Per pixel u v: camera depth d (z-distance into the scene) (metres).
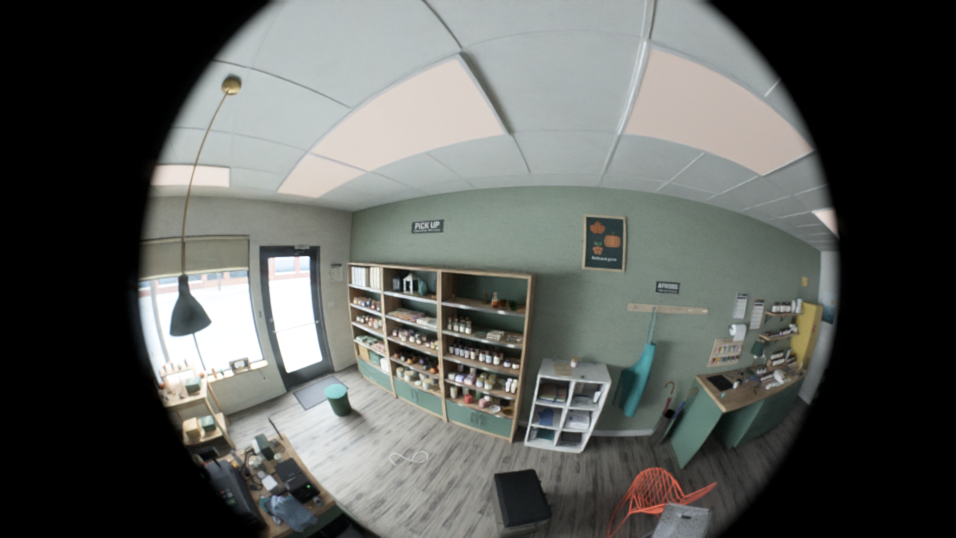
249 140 0.392
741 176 0.487
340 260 2.731
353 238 2.840
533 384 1.932
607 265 1.605
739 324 0.943
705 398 0.927
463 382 1.923
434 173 1.572
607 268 1.607
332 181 1.413
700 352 1.228
